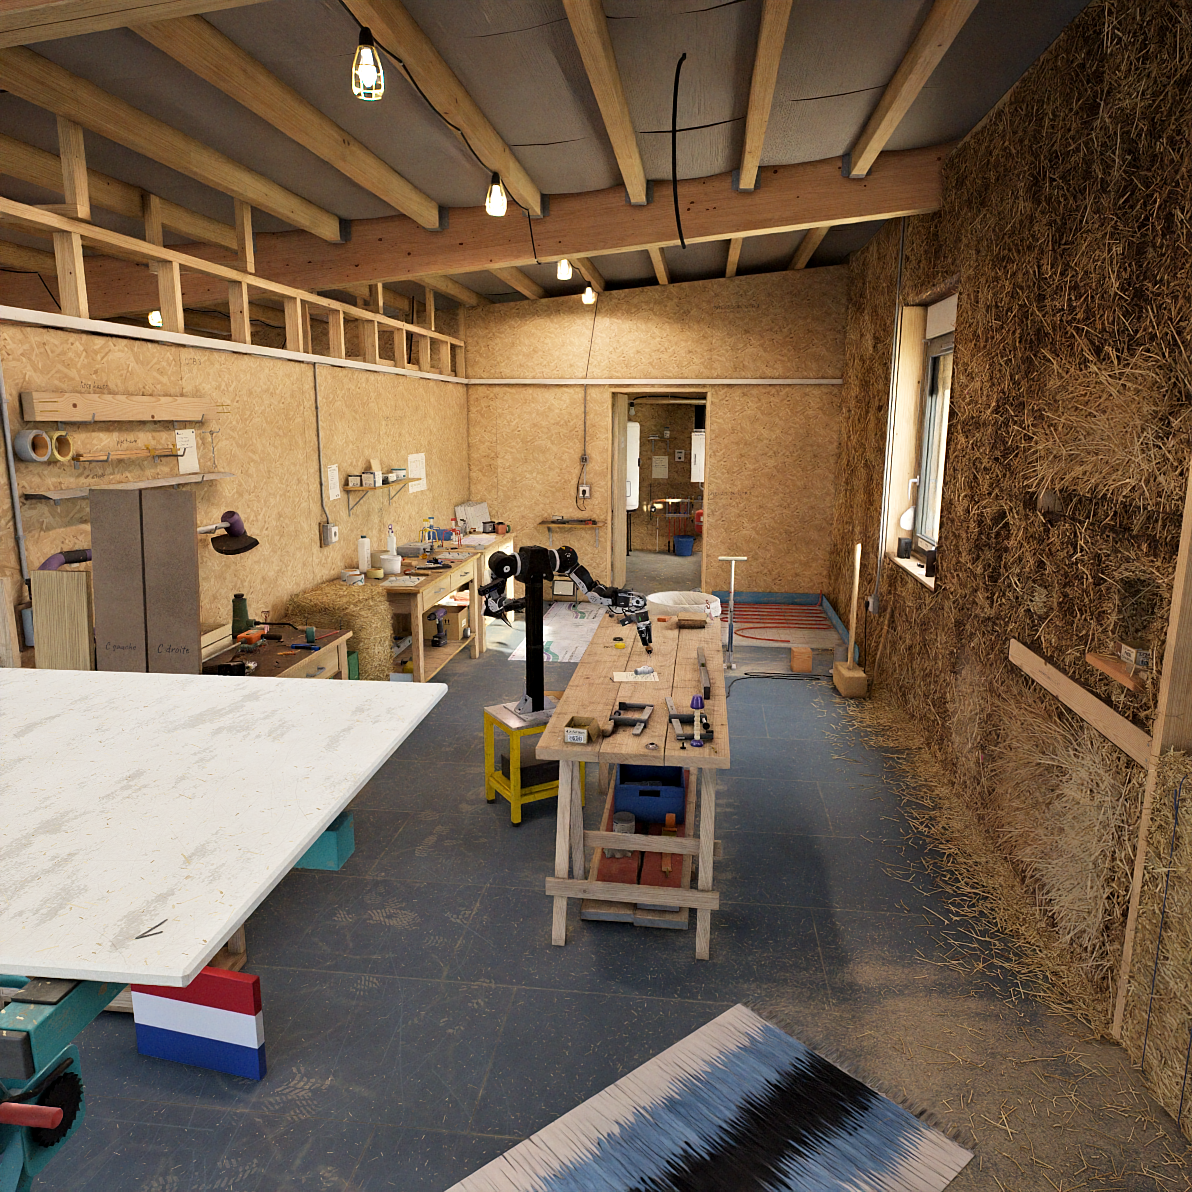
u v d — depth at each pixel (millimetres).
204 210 4722
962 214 4381
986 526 3874
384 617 5078
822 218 4940
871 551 6586
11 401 2924
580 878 3486
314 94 3336
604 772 4312
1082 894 2717
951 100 4059
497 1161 2181
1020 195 3508
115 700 1013
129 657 2758
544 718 3979
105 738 894
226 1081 2442
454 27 2884
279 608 4829
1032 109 3473
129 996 2665
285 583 4891
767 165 4909
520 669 6421
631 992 2828
